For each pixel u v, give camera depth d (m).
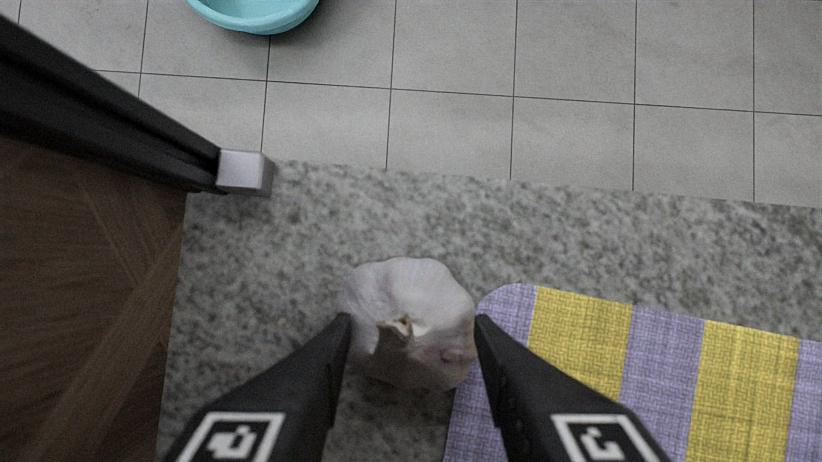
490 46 1.058
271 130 1.029
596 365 0.201
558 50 1.062
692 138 1.056
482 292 0.204
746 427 0.201
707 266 0.208
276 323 0.200
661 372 0.202
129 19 1.038
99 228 0.146
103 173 0.146
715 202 0.210
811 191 1.055
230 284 0.201
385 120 1.038
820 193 1.055
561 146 1.046
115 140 0.122
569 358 0.201
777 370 0.203
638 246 0.207
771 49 1.077
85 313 0.143
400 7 1.059
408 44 1.053
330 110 1.037
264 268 0.202
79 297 0.140
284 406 0.094
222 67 1.037
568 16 1.069
